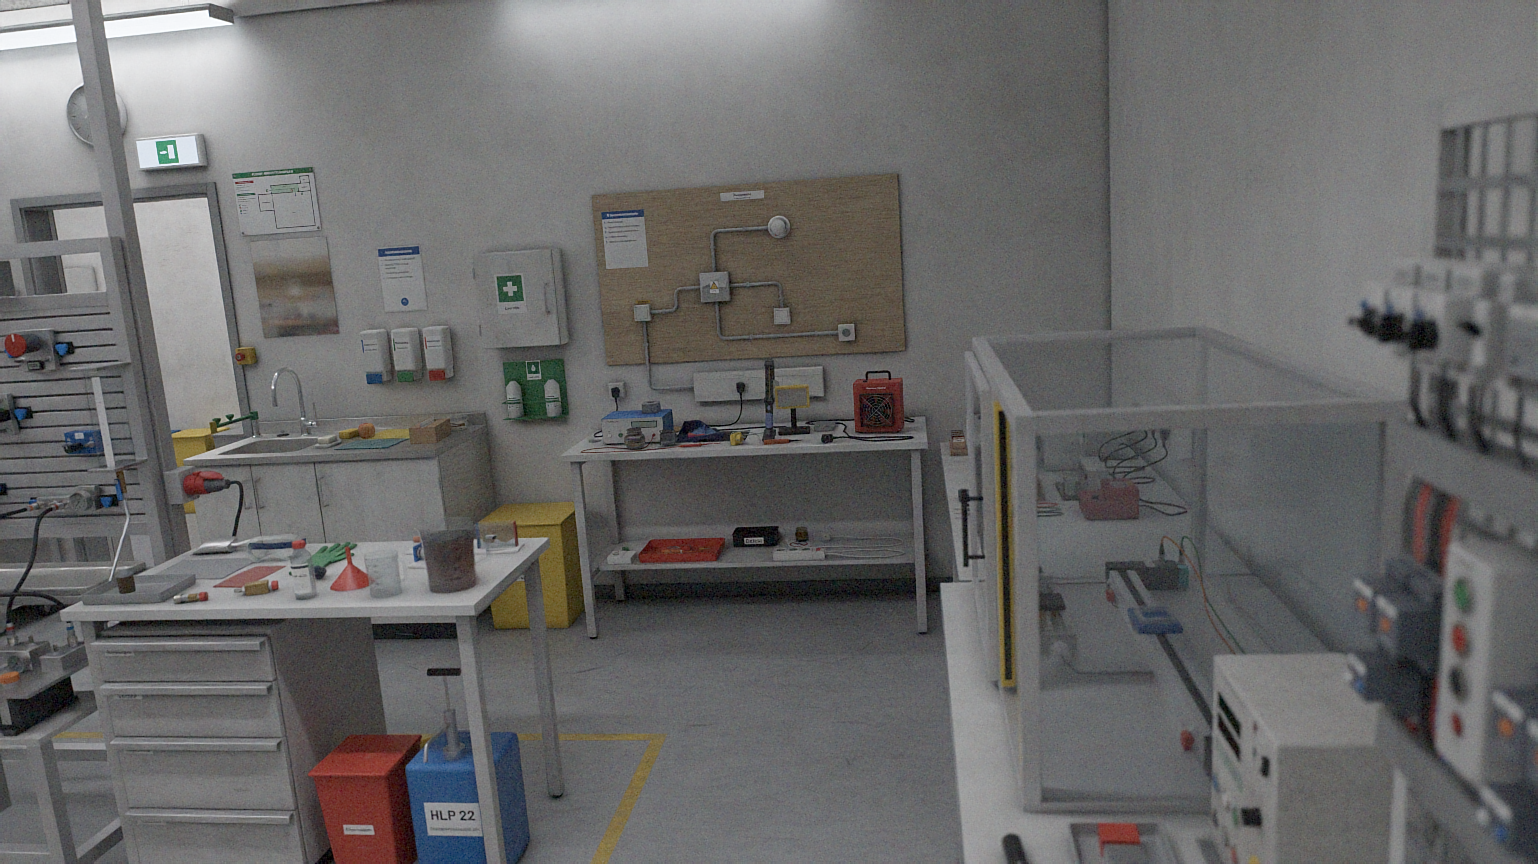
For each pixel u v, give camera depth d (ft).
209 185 16.954
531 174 16.329
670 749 12.213
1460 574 2.801
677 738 12.469
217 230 17.082
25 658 10.091
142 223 25.300
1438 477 3.010
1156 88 12.228
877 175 15.649
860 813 10.627
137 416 11.121
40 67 16.966
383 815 9.777
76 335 11.049
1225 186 9.736
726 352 16.427
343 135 16.572
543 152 16.242
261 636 9.498
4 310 11.079
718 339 16.404
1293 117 7.944
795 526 16.885
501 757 9.845
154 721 9.769
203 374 25.851
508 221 16.513
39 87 17.033
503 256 16.123
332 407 17.463
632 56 15.809
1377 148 6.540
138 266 11.099
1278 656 5.044
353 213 16.792
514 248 16.583
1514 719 2.433
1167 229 12.005
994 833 5.496
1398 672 3.223
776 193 15.877
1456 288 2.798
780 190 15.861
